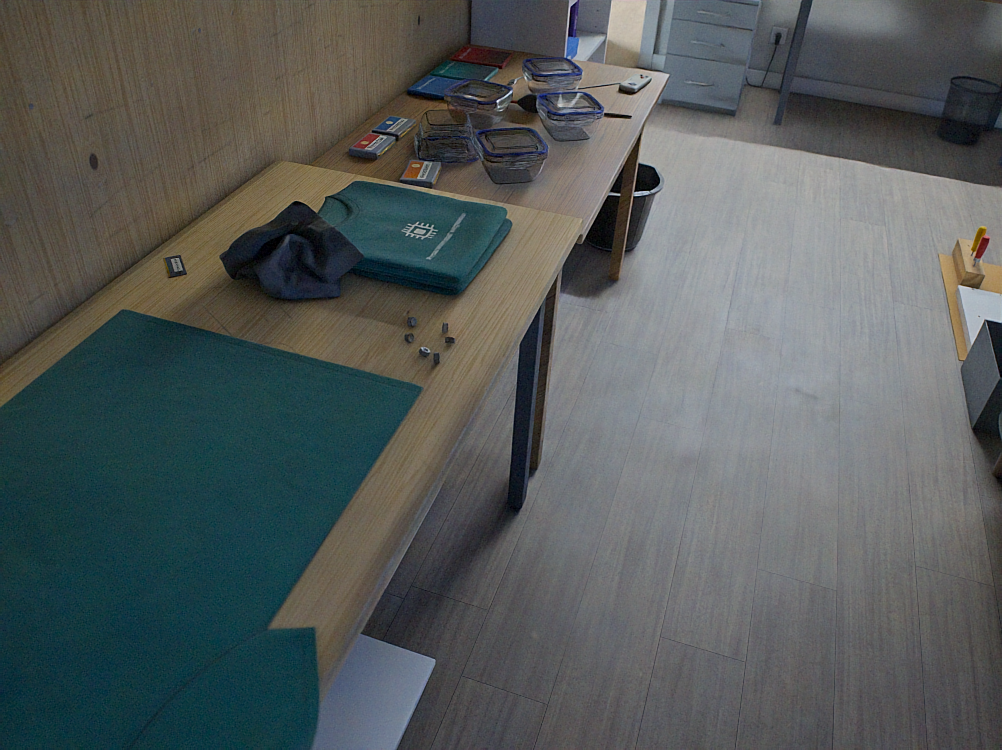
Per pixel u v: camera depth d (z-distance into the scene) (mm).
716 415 2384
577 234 1587
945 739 1615
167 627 842
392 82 2244
